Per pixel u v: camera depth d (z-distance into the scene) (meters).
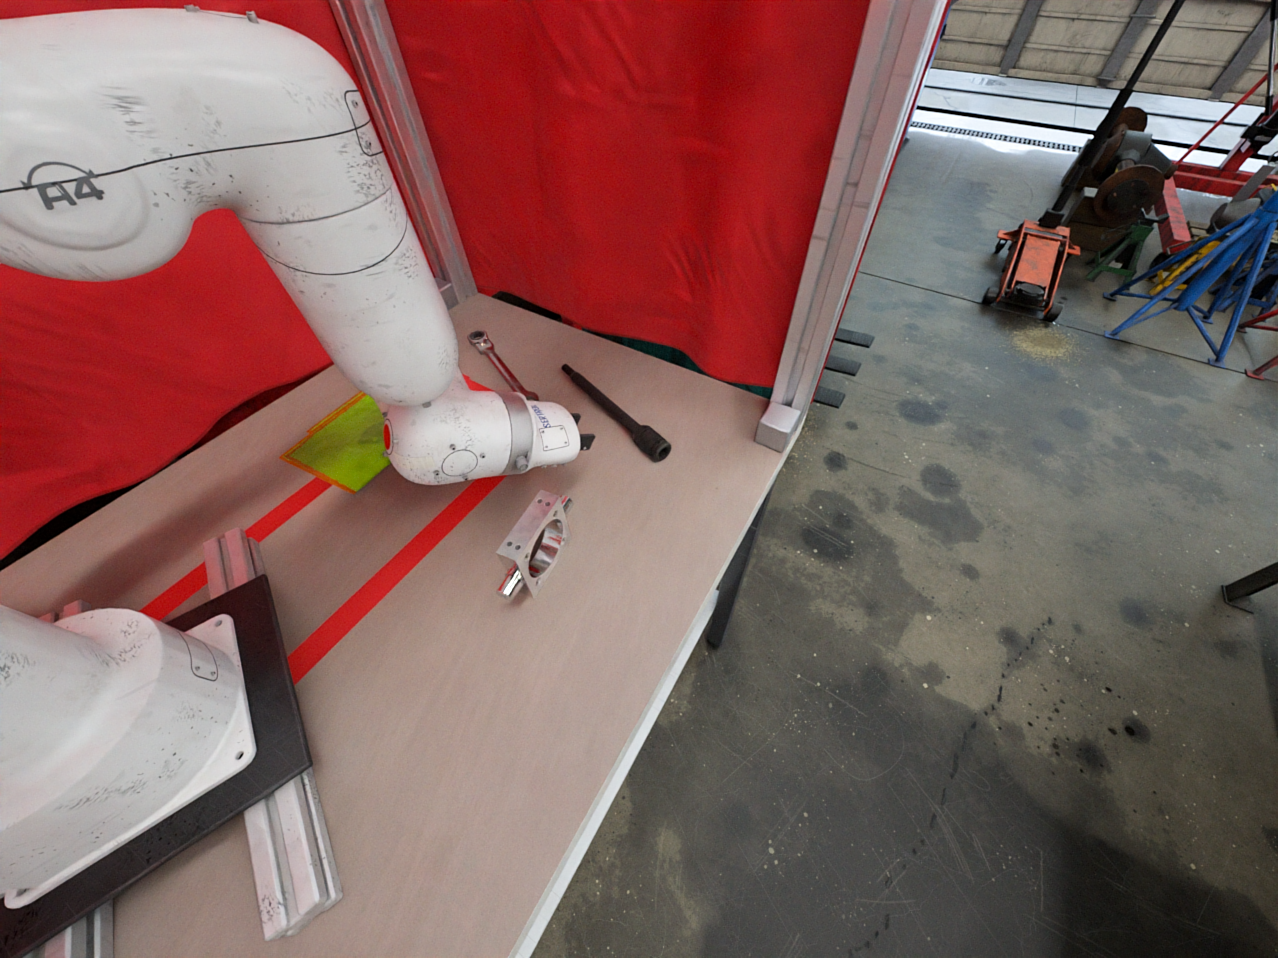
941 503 1.458
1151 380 1.833
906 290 2.260
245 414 0.637
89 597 0.429
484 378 0.627
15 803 0.240
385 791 0.335
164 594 0.431
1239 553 1.344
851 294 2.237
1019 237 2.290
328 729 0.360
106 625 0.300
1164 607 1.241
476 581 0.439
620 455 0.539
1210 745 1.036
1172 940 0.840
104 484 0.499
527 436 0.409
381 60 0.519
